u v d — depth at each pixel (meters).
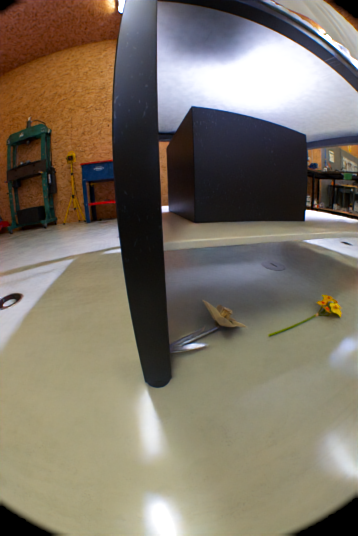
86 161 2.529
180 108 0.636
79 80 1.955
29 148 2.212
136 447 0.155
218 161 0.333
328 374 0.217
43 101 1.945
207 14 0.130
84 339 0.358
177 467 0.128
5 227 2.550
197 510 0.061
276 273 0.653
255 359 0.296
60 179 2.535
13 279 0.651
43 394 0.209
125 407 0.217
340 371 0.211
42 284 0.614
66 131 2.277
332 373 0.215
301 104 0.440
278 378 0.245
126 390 0.247
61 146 2.350
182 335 0.378
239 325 0.342
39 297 0.520
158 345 0.221
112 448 0.148
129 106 0.129
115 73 0.113
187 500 0.078
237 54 0.262
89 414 0.195
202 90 0.482
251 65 0.299
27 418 0.154
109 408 0.212
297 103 0.443
